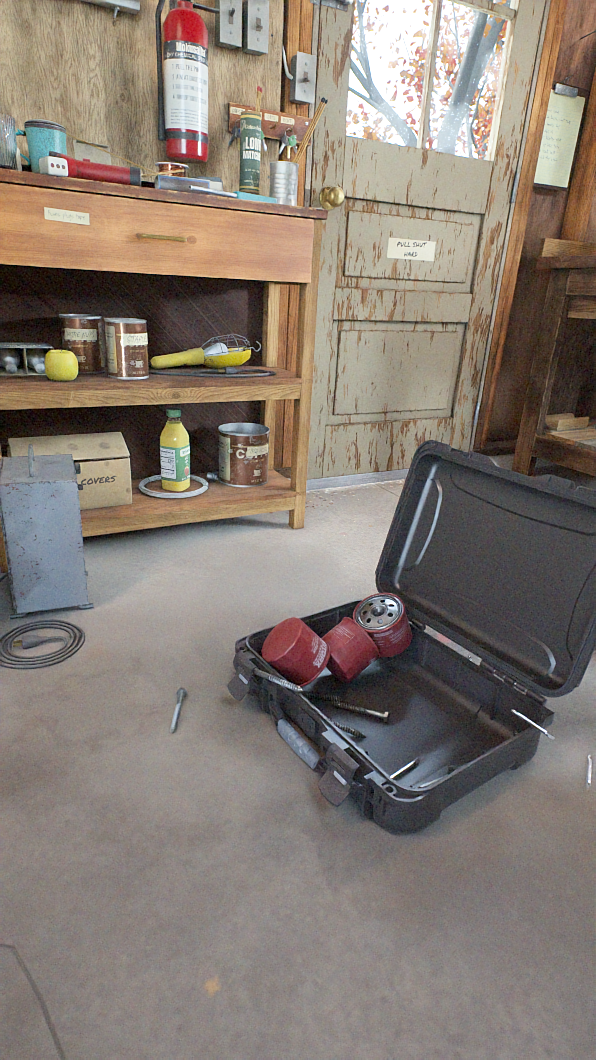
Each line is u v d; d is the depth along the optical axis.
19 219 1.251
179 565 1.592
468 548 1.179
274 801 0.883
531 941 0.715
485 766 0.889
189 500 1.698
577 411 2.879
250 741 0.995
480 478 1.167
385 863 0.799
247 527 1.864
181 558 1.633
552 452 2.410
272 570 1.592
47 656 1.177
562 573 1.031
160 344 1.744
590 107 2.274
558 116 2.203
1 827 0.823
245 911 0.729
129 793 0.885
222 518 1.733
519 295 2.463
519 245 2.265
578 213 2.366
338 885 0.766
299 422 1.737
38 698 1.071
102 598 1.410
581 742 1.036
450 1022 0.633
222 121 1.639
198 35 1.449
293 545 1.752
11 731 0.992
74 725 1.011
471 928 0.725
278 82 1.669
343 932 0.712
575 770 0.974
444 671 1.131
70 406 1.434
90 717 1.031
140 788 0.894
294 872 0.780
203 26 1.454
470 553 1.174
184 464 1.745
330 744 0.844
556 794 0.925
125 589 1.456
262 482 1.858
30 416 1.654
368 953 0.692
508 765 0.934
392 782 0.810
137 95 1.530
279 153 1.707
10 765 0.925
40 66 1.425
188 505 1.668
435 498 1.246
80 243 1.315
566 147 2.267
